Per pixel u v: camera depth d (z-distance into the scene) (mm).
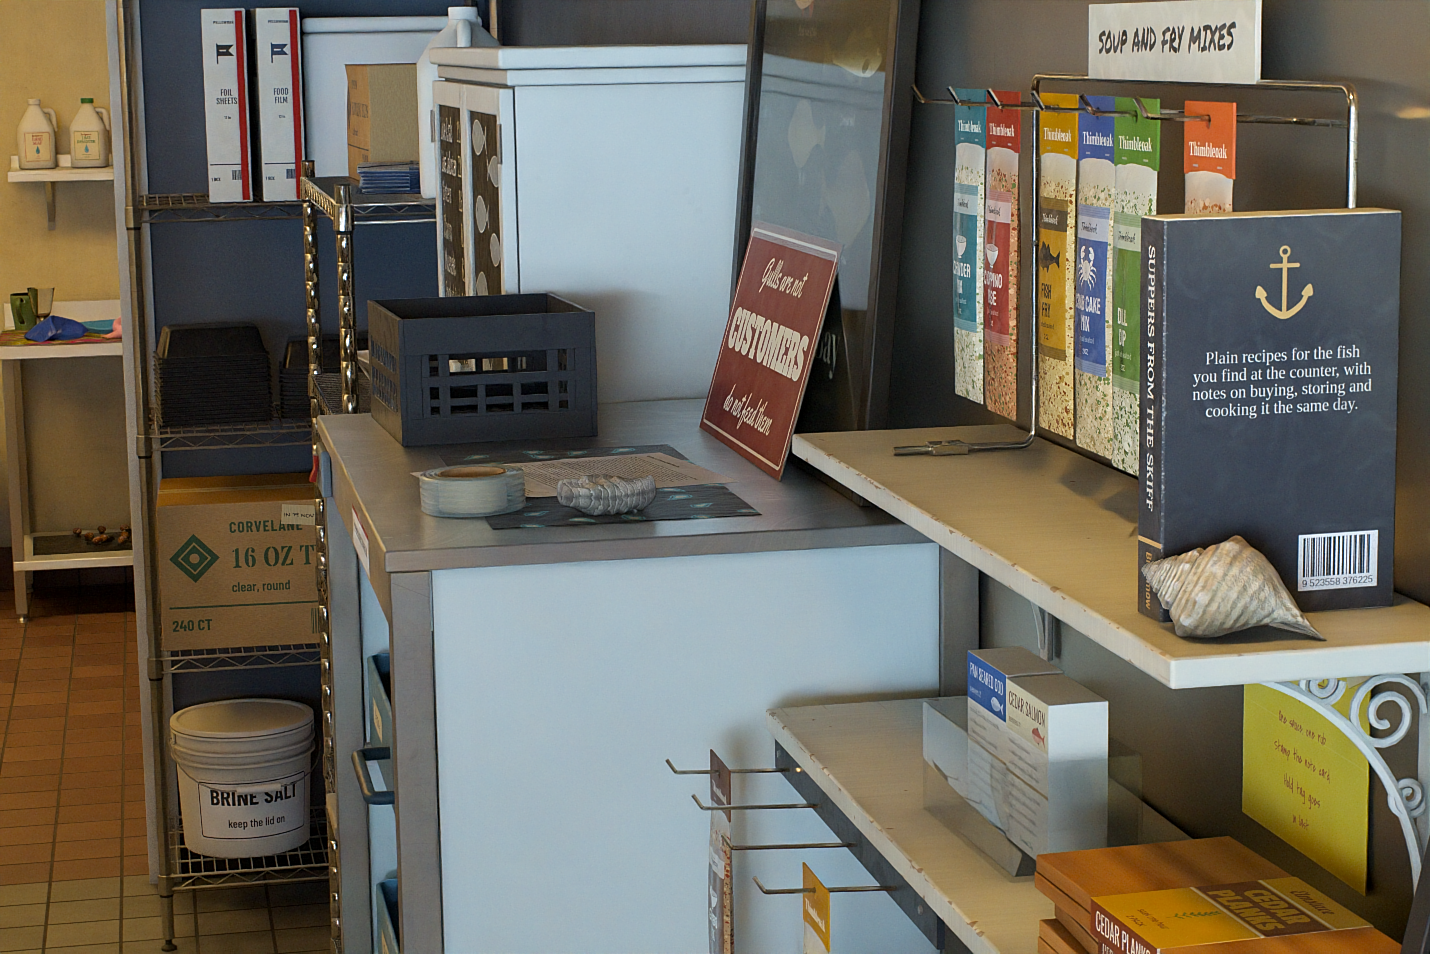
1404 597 1658
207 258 5889
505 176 3327
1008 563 1790
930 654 2534
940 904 1912
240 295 5915
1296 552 1610
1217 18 1829
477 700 2451
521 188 3331
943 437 2341
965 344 2176
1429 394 1631
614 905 2507
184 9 5800
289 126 5456
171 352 5545
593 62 3314
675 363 3404
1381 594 1628
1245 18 1783
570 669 2465
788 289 2881
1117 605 1648
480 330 3022
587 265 3362
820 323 2728
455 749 2454
